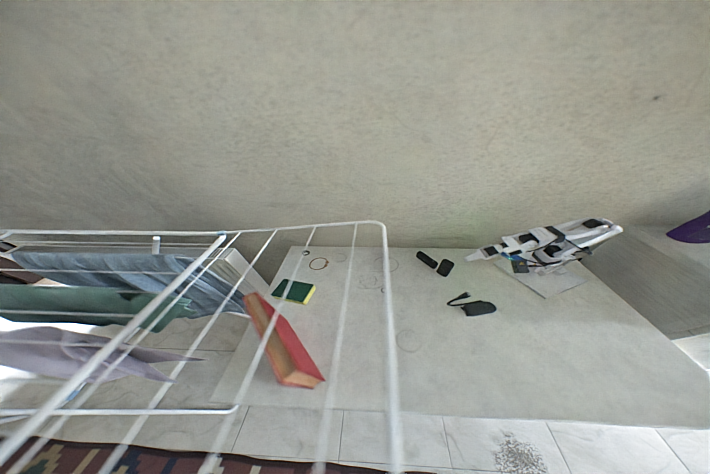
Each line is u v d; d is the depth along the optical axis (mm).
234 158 509
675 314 527
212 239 787
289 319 527
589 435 806
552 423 836
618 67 345
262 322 329
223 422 859
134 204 652
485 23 311
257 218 681
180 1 306
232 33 331
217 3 306
